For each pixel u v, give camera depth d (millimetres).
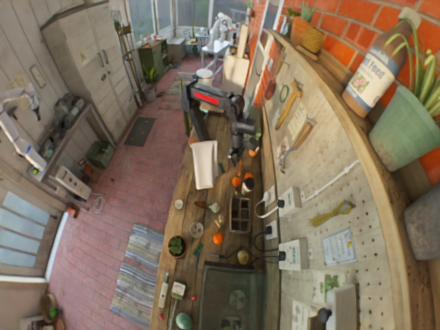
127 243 1223
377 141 122
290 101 524
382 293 98
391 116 94
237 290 380
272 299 435
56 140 797
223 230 660
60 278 760
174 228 626
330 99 200
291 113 565
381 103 166
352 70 241
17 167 444
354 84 163
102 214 1295
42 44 430
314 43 295
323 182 327
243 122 484
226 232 657
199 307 468
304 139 429
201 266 562
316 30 270
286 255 391
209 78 2033
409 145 75
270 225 598
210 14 3015
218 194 751
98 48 966
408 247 59
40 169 603
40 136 692
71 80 871
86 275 914
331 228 268
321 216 285
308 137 422
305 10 301
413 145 70
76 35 629
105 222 1262
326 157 324
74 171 1266
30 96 378
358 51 210
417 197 84
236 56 2050
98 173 1527
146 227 1348
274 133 746
